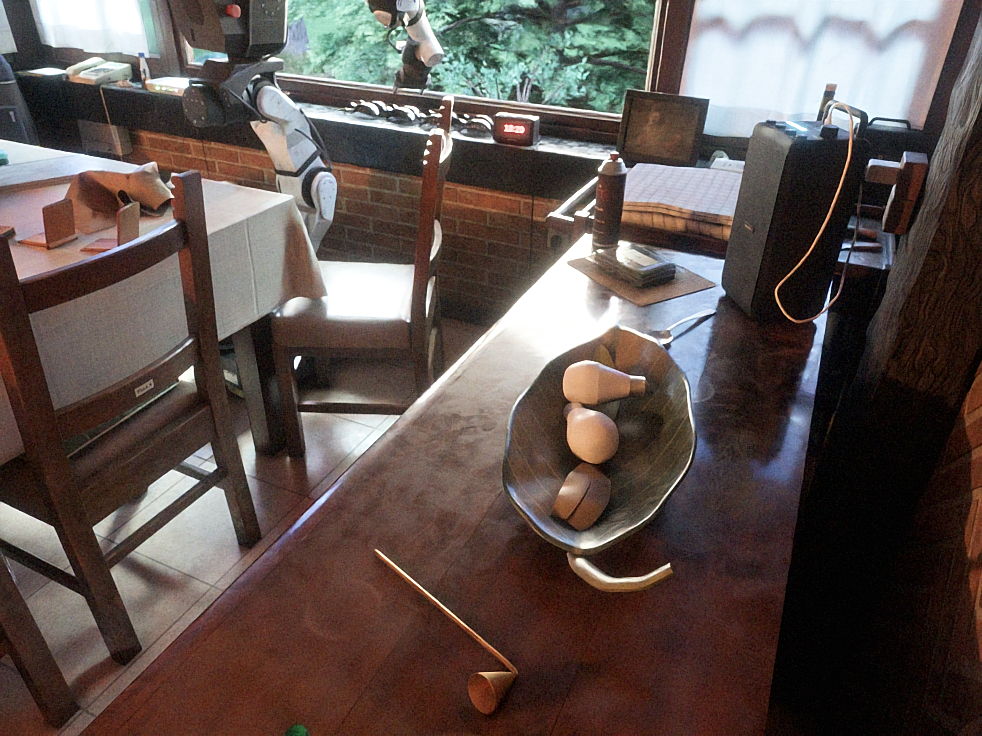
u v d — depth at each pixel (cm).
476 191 261.4
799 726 145.4
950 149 98.3
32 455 125.3
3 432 126.7
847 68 198.9
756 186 115.1
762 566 74.4
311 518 78.7
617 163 140.3
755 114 214.0
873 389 114.7
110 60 316.2
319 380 244.5
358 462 87.1
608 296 128.2
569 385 90.6
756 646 66.1
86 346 137.8
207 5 190.3
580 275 135.6
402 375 254.3
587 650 65.2
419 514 79.7
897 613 112.6
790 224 111.0
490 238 267.6
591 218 169.3
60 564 176.6
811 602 136.5
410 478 84.8
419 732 58.2
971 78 95.1
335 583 71.1
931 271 101.8
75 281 117.8
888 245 160.6
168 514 157.1
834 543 129.1
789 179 107.3
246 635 65.7
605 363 99.2
